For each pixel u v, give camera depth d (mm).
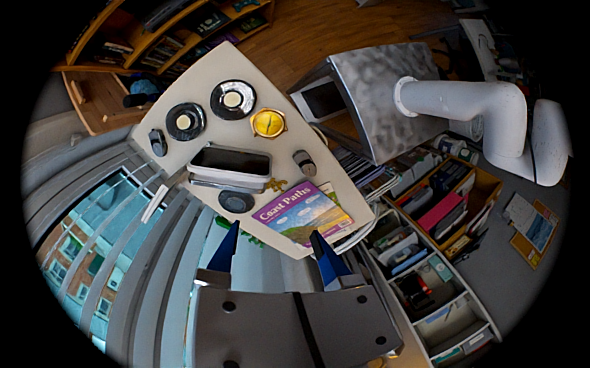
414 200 1122
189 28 448
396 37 905
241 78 306
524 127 74
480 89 121
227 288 69
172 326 206
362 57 280
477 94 130
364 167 970
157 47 362
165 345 136
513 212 520
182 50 519
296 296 66
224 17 453
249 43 867
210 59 265
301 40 909
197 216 795
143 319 161
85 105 178
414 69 299
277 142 398
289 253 620
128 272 244
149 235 401
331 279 104
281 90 1110
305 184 438
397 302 625
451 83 181
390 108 353
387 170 818
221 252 94
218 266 82
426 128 395
